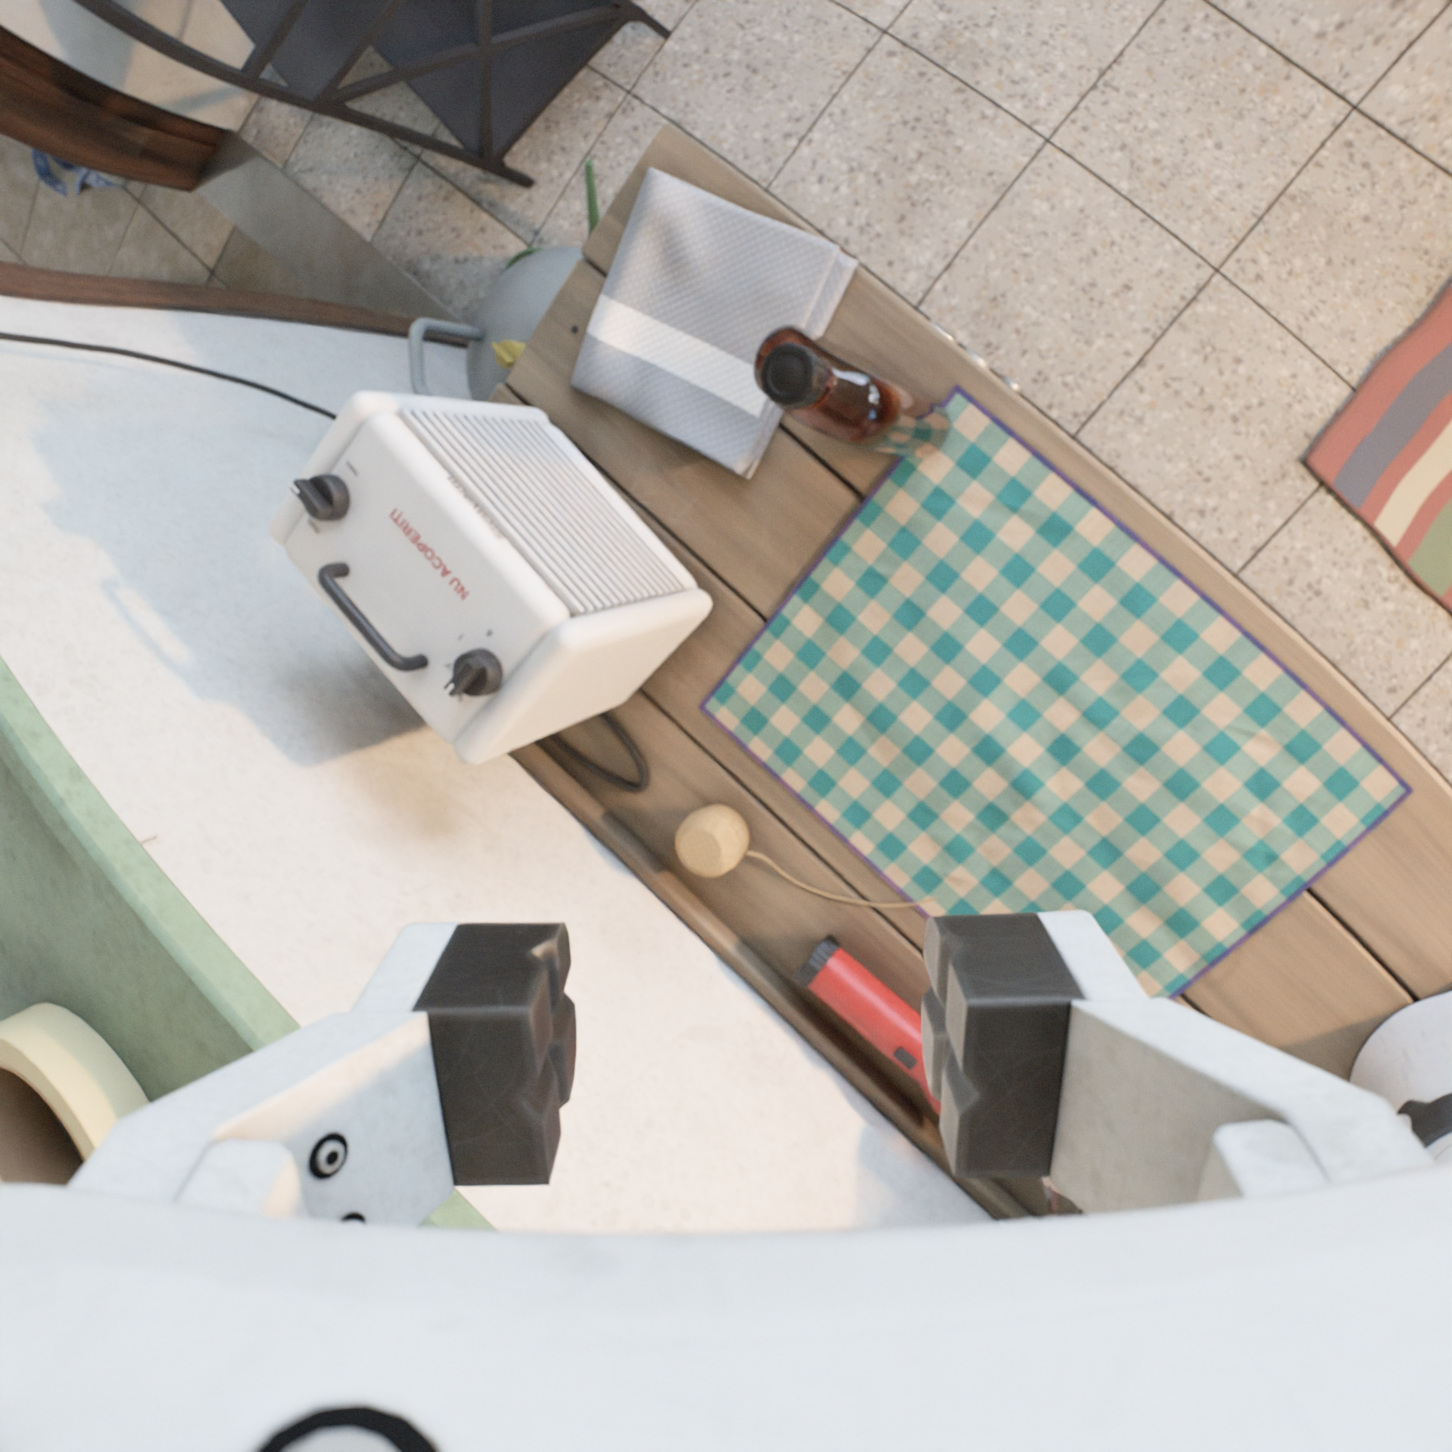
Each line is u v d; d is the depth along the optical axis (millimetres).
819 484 741
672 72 1501
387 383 1330
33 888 341
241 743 694
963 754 745
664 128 721
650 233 728
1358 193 1197
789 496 751
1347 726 644
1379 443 1264
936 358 690
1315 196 1220
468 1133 82
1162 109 1266
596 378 768
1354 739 644
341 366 1280
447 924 91
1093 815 720
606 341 760
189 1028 319
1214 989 718
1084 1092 78
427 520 608
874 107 1409
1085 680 701
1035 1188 807
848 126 1429
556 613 596
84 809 327
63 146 1610
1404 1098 603
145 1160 58
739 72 1465
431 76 1503
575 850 834
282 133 1788
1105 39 1266
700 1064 737
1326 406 1287
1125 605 680
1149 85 1262
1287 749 662
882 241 1453
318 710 769
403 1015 77
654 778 850
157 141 1731
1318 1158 57
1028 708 720
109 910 322
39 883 338
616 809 872
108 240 2019
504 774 853
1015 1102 81
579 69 1429
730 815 807
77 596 689
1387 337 1231
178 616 746
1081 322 1381
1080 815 724
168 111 1703
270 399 1094
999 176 1372
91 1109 321
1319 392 1286
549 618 595
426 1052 78
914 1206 762
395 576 626
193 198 1902
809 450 748
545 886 778
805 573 760
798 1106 769
